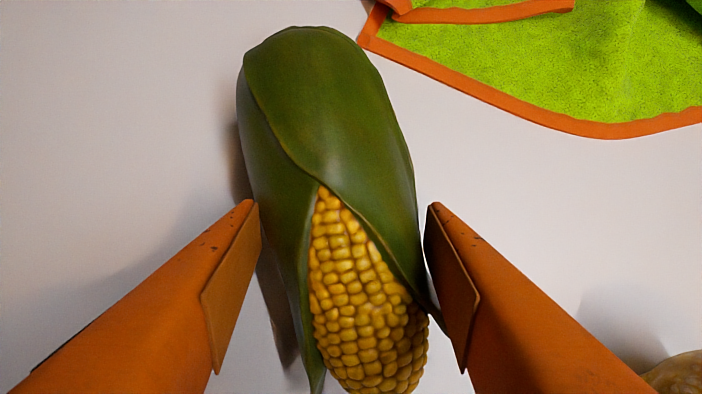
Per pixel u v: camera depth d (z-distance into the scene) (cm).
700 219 17.0
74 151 17.6
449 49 18.6
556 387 5.8
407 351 11.4
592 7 18.0
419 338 11.6
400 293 11.3
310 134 11.2
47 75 18.5
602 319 16.1
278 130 11.4
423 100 18.3
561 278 16.5
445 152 17.7
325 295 11.1
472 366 8.6
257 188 12.5
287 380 15.5
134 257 16.6
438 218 12.0
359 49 14.3
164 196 17.2
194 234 16.8
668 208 17.2
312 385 12.0
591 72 17.4
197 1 19.4
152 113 18.1
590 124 17.7
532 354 6.5
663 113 17.9
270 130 11.7
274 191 11.8
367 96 12.7
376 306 11.0
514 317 7.4
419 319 11.7
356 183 11.2
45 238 16.7
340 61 12.7
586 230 16.9
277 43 12.6
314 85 11.8
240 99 13.1
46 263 16.5
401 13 17.1
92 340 6.5
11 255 16.6
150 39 18.9
